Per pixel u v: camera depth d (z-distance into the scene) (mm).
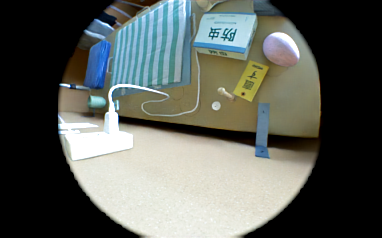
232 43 249
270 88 246
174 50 368
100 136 166
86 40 796
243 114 273
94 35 731
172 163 157
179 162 161
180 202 86
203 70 327
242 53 241
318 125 196
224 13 258
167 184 109
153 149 207
